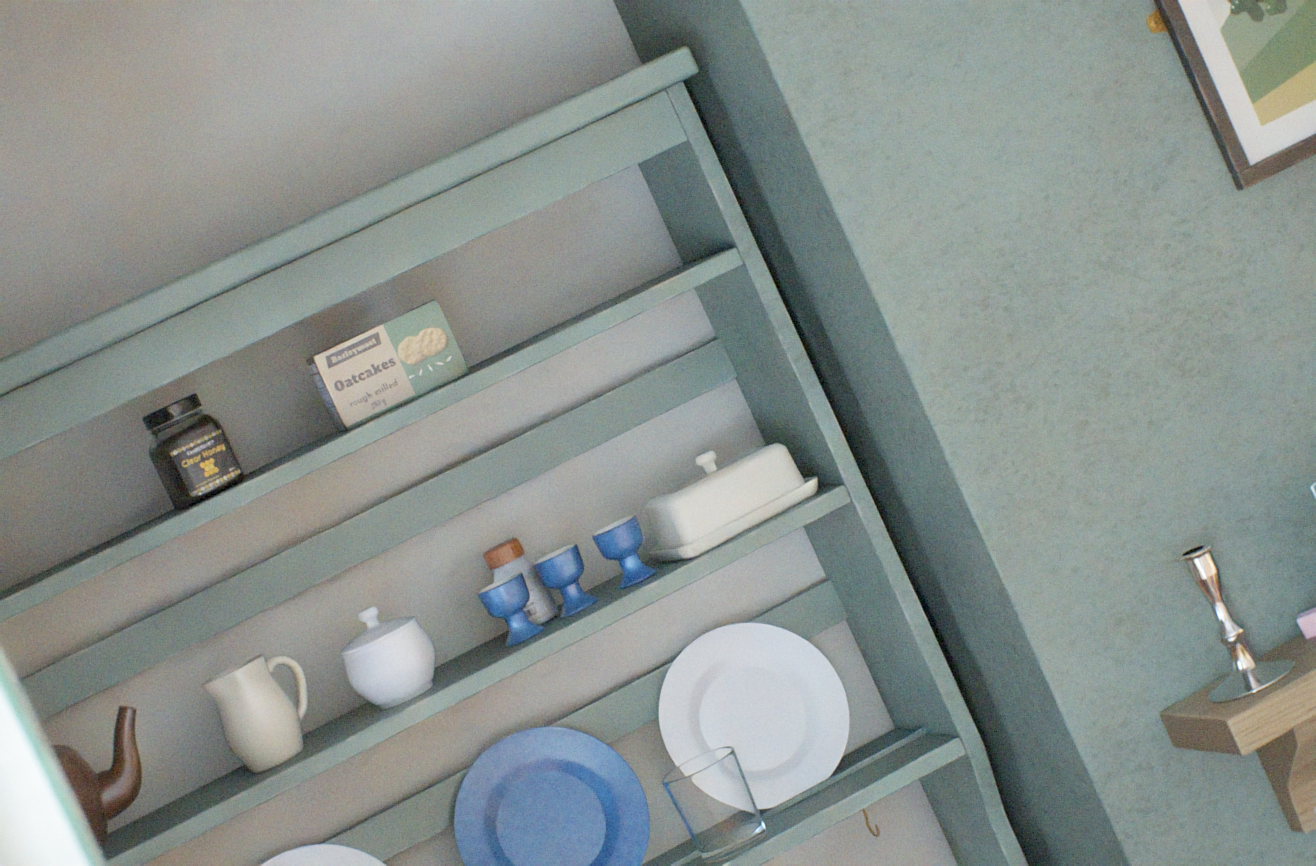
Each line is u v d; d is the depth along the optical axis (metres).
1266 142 3.101
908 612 3.133
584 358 3.263
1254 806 3.076
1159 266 3.070
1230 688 2.975
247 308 2.956
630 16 3.256
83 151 3.123
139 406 3.129
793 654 3.257
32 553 3.094
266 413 3.165
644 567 3.114
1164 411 3.065
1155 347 3.065
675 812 3.272
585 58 3.276
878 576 3.154
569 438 3.221
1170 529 3.062
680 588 3.070
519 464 3.204
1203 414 3.077
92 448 3.115
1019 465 3.019
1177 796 3.053
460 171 2.984
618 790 3.183
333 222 2.947
